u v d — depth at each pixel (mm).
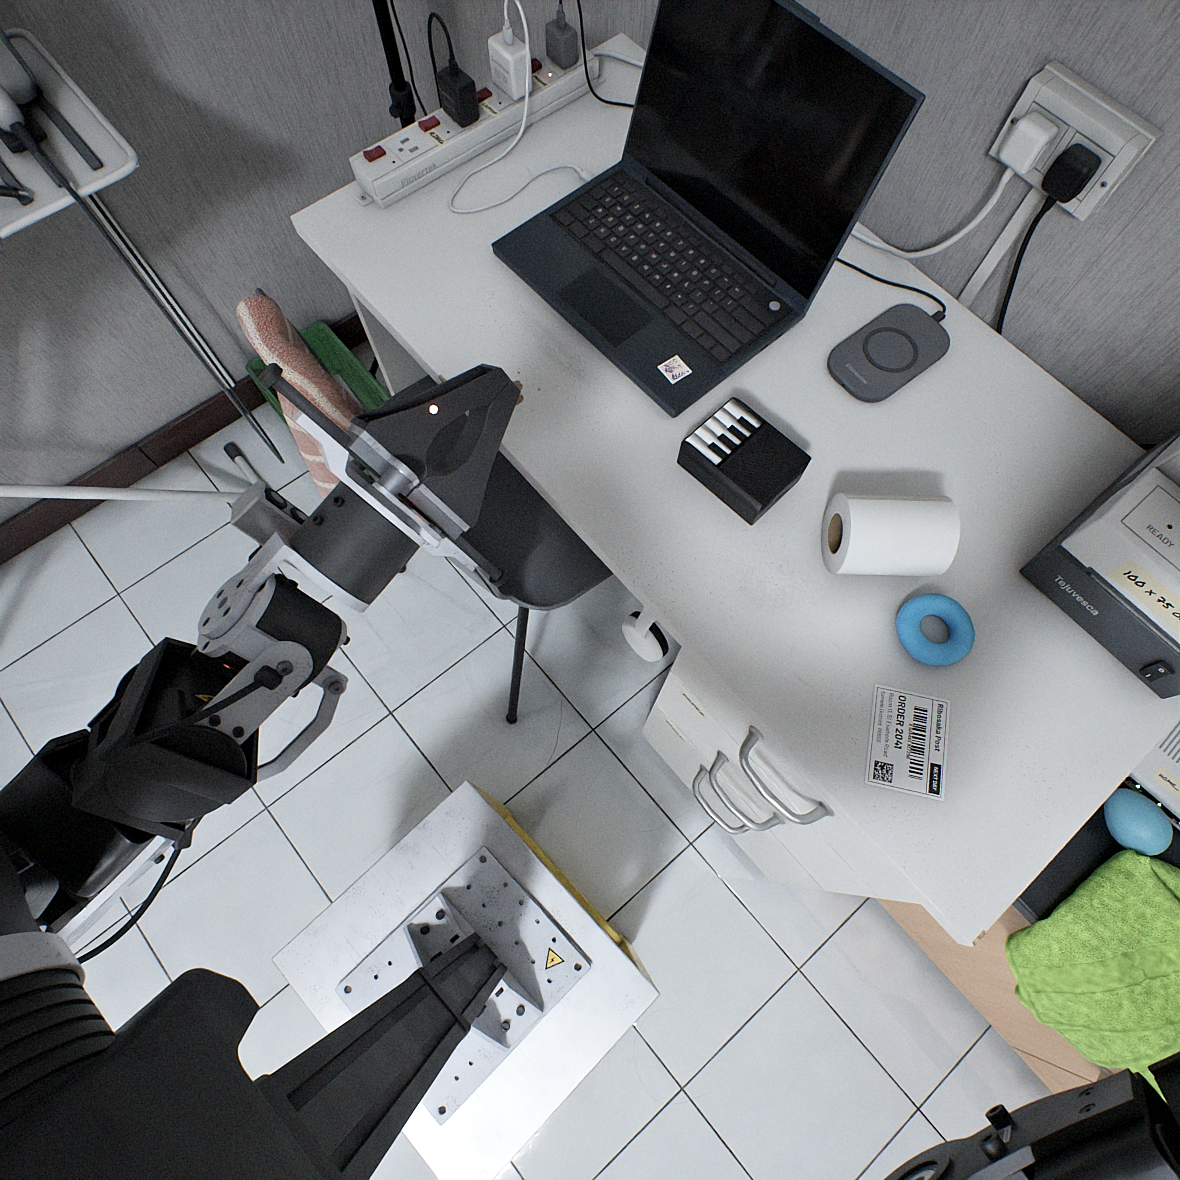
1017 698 661
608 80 921
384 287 804
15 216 750
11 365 1216
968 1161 260
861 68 621
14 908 220
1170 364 712
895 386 761
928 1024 1241
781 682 662
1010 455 748
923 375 779
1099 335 749
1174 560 575
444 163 848
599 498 721
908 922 1185
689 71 733
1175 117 591
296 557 358
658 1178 1160
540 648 1453
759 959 1270
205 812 372
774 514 719
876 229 878
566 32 842
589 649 1454
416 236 829
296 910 1282
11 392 1250
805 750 641
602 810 1350
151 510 1537
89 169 774
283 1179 204
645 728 1266
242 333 1470
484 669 1436
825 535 694
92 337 1272
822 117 665
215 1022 235
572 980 818
